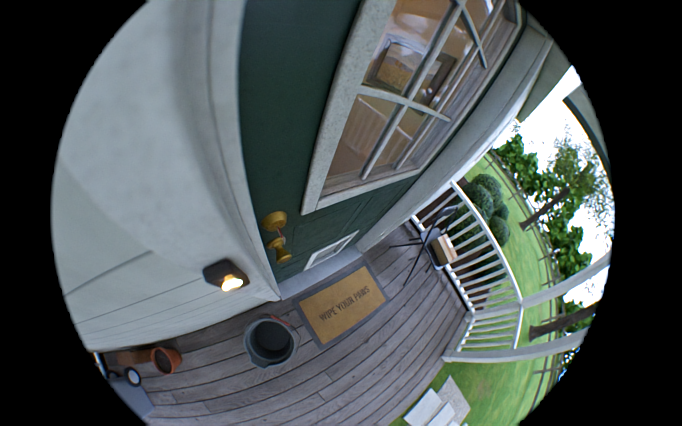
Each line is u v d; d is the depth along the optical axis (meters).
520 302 0.747
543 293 0.521
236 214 0.121
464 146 0.533
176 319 0.270
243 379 0.662
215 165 0.075
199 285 0.187
